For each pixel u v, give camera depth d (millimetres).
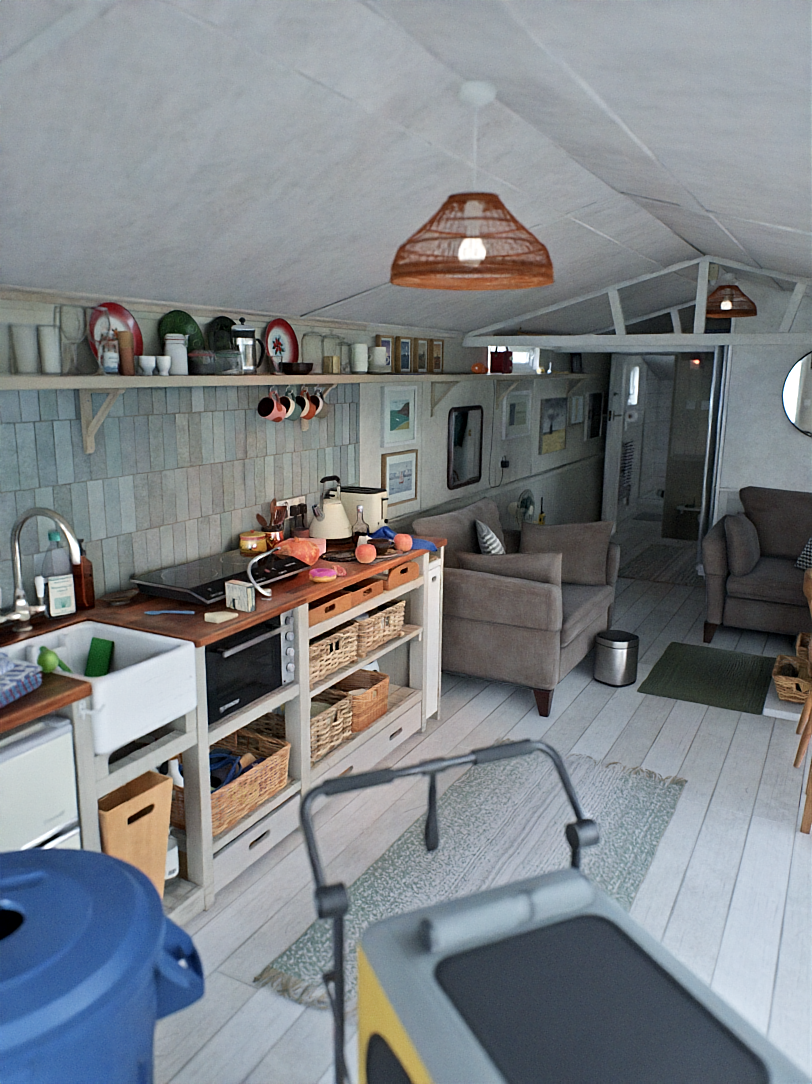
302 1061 2087
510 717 4140
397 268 1849
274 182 2115
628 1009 1173
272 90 1636
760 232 3030
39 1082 1248
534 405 6534
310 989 2312
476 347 5449
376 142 1996
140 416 2945
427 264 1771
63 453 2675
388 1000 1236
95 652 2585
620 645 4480
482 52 1564
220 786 2856
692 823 3192
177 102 1615
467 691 4467
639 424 9799
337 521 3719
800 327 5629
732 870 2897
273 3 1377
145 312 2910
